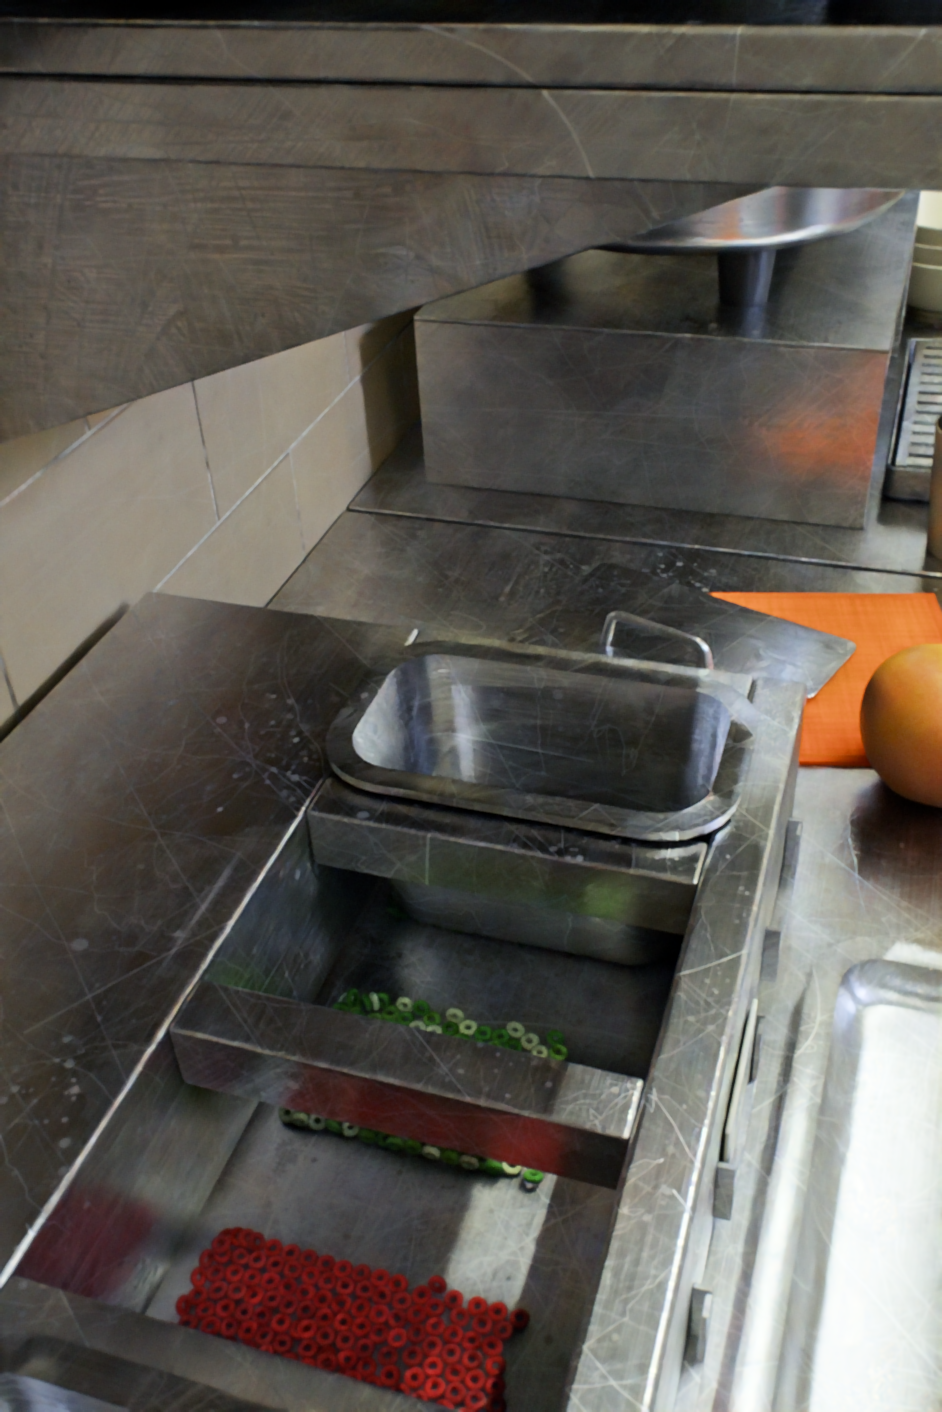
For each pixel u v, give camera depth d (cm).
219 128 30.7
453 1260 48.8
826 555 87.9
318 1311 47.2
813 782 69.7
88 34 30.4
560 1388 45.0
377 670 61.6
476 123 28.9
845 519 90.3
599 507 94.6
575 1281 48.0
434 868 54.4
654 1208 39.6
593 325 88.5
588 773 63.3
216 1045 45.7
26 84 31.6
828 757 70.8
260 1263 48.8
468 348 91.6
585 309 90.9
